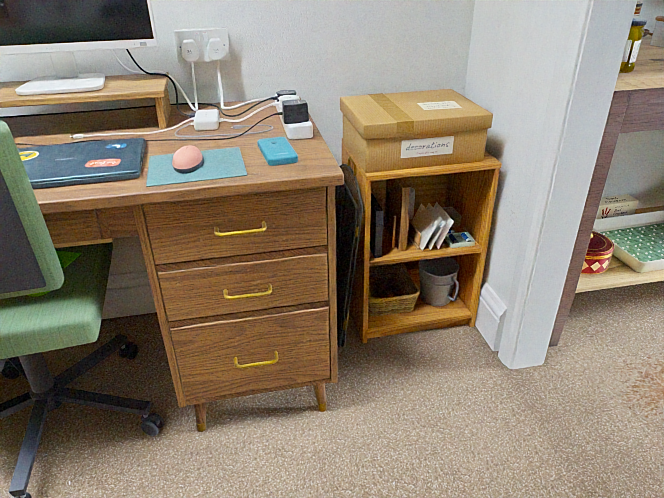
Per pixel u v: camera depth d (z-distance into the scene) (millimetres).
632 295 1940
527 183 1418
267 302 1231
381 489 1280
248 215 1108
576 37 1139
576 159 1278
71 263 1306
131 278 1816
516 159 1459
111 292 1819
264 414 1486
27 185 894
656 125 1358
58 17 1248
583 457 1349
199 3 1445
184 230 1096
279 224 1133
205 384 1320
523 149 1418
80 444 1408
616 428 1425
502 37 1458
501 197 1567
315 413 1486
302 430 1436
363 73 1632
